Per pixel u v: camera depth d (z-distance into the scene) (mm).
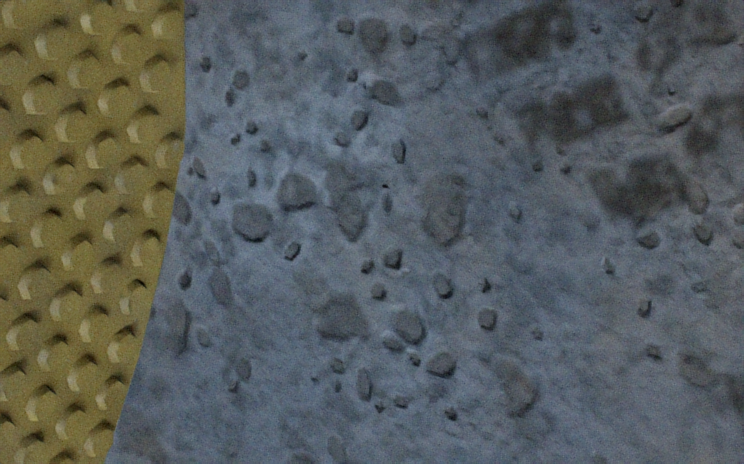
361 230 431
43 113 149
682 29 382
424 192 421
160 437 470
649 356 391
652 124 387
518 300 408
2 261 151
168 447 469
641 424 393
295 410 445
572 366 401
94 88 154
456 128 415
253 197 449
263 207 447
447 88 416
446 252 418
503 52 407
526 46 403
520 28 404
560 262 402
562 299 402
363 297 432
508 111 407
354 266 433
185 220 462
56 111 151
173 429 468
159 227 166
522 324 408
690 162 383
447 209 417
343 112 432
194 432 464
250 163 449
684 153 384
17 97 147
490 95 409
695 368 385
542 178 403
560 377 403
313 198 439
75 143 154
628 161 391
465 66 413
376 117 427
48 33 147
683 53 383
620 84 391
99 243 161
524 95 405
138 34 156
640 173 389
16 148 149
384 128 426
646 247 390
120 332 166
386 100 425
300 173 441
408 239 424
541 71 402
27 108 148
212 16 453
